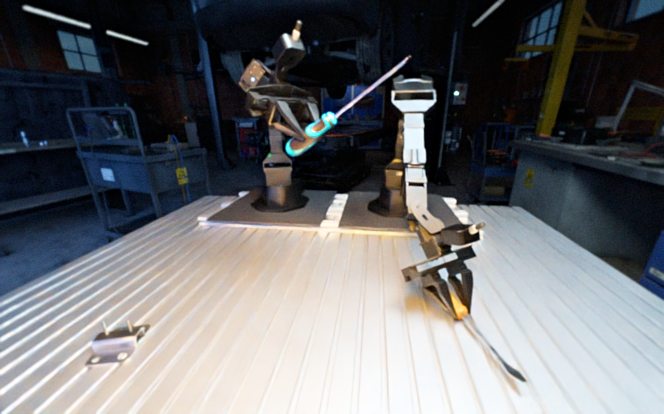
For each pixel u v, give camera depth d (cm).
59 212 326.7
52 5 671.3
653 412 33.5
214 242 78.8
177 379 38.2
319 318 50.9
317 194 111.8
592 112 433.0
